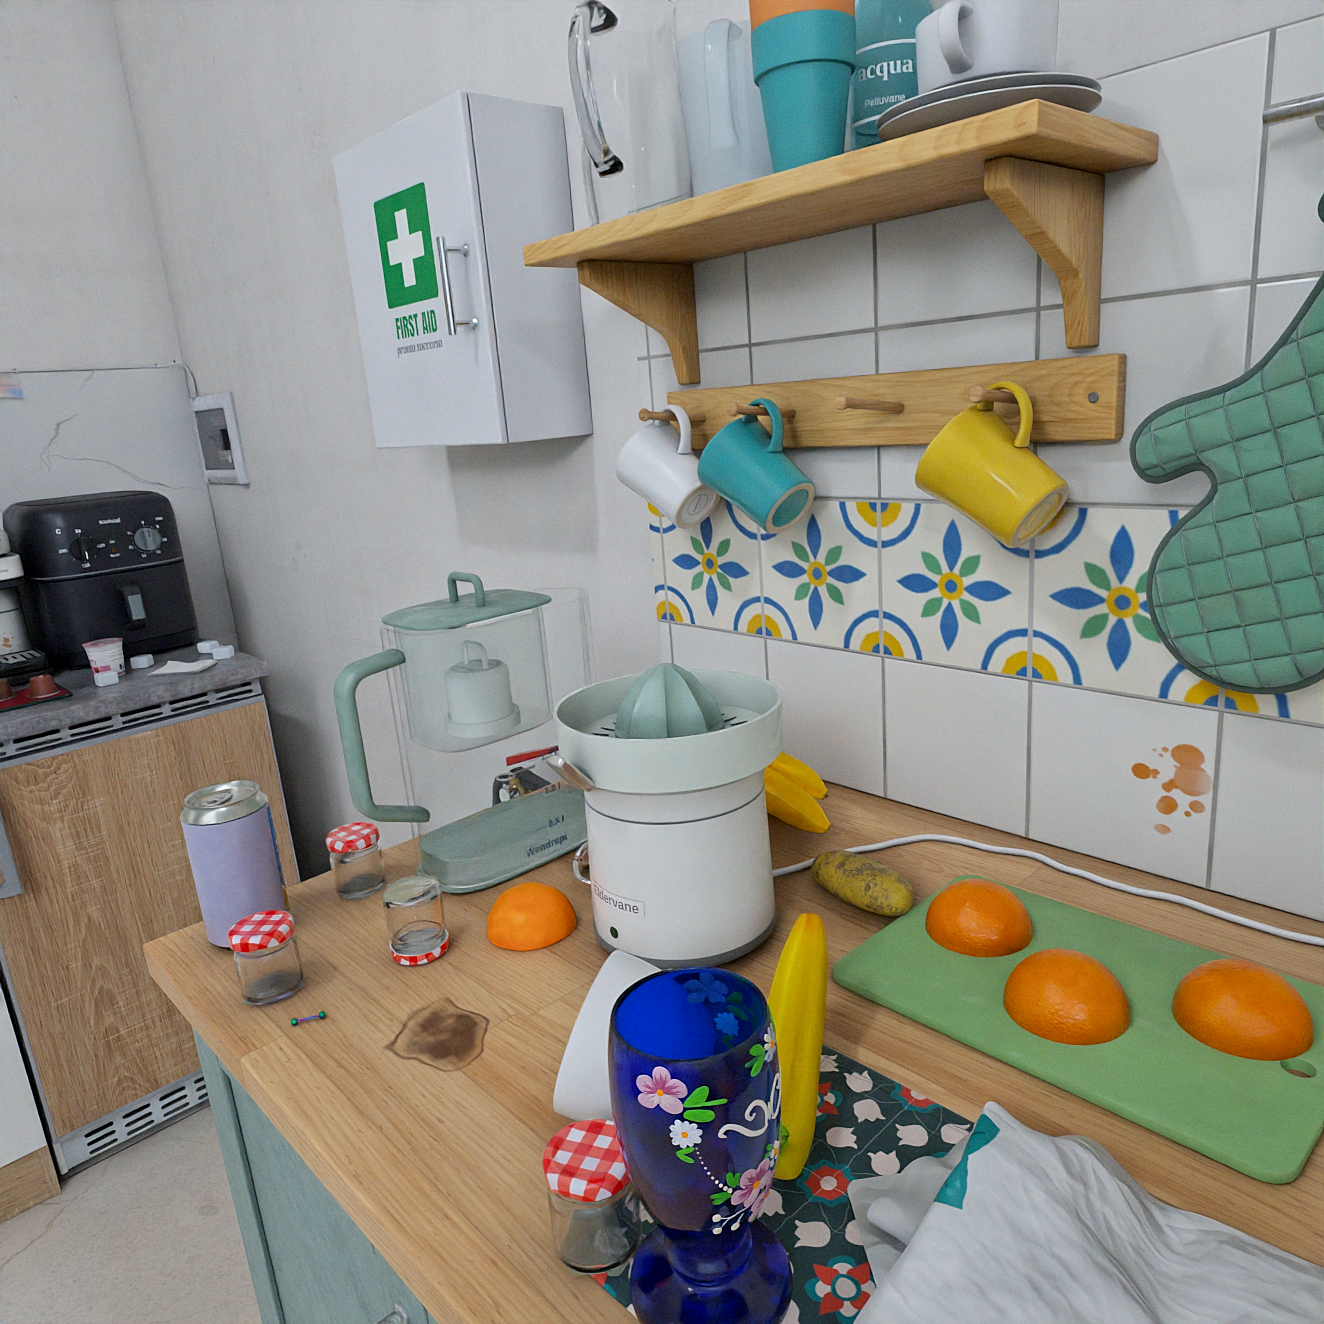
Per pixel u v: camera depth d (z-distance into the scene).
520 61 1.133
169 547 1.893
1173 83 0.657
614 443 1.171
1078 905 0.763
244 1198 0.854
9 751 1.553
